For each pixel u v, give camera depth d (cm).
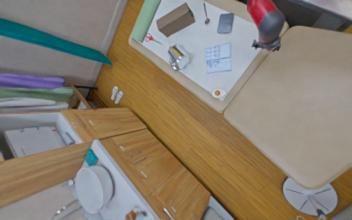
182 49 115.2
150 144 185.1
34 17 167.2
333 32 69.9
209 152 180.5
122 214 125.5
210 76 106.3
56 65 211.9
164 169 162.0
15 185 106.4
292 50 80.2
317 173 63.6
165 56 122.6
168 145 207.5
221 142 173.1
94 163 136.9
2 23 140.8
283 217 148.6
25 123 129.3
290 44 81.5
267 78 86.5
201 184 175.9
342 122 61.5
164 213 119.6
